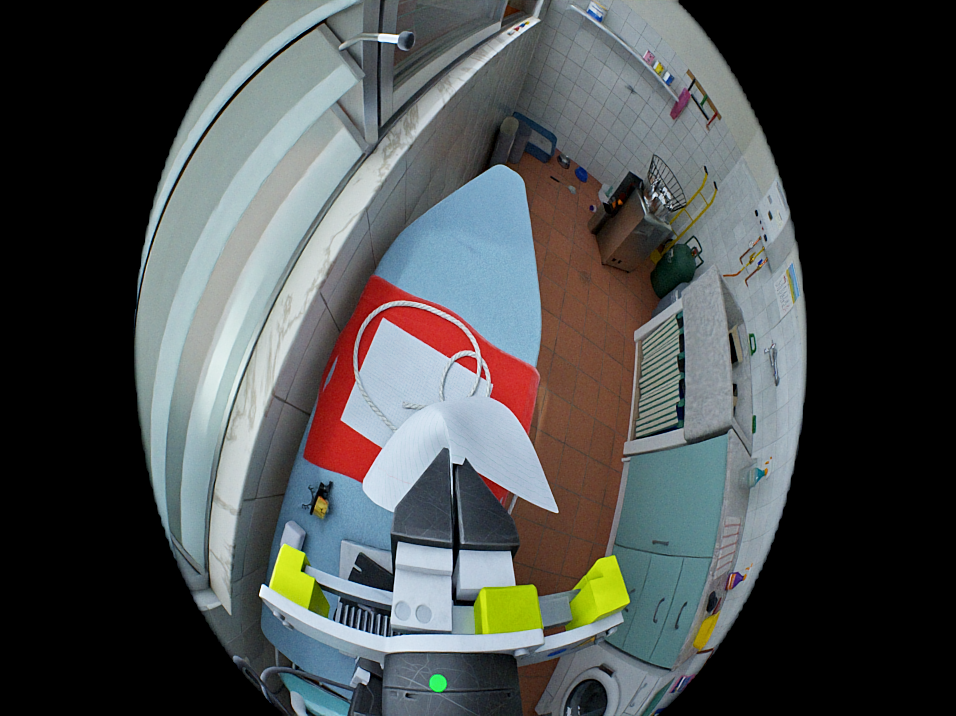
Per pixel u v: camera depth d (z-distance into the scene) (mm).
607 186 2144
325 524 353
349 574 329
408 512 98
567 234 1885
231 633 130
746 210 1005
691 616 473
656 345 1525
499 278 553
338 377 423
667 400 1259
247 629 208
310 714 439
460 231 562
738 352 986
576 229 1932
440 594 80
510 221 605
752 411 824
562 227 1892
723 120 893
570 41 1362
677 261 1684
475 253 555
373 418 420
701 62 665
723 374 817
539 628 66
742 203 1054
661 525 947
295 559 78
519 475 191
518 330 531
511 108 1890
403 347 465
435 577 85
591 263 1871
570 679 857
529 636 64
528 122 2098
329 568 333
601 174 2178
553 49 1485
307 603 66
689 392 1042
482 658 58
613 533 1319
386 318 471
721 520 567
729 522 548
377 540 369
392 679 52
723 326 872
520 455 219
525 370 509
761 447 664
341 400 414
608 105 1637
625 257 1791
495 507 112
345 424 406
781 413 508
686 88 1022
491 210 601
